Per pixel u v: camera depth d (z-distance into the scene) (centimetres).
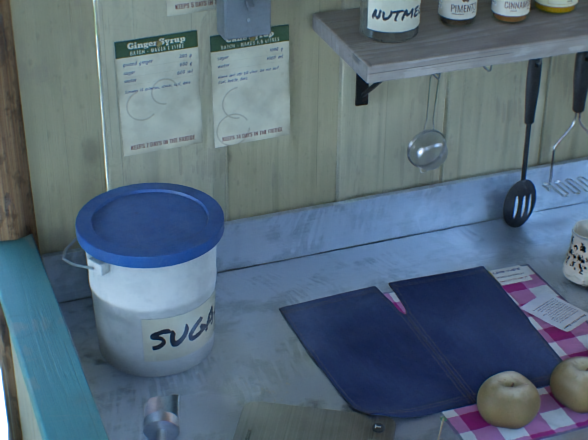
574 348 195.9
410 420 180.6
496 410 175.7
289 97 204.5
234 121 202.9
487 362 192.0
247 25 190.8
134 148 198.8
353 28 193.3
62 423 158.9
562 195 222.9
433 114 210.3
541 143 228.7
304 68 203.7
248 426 176.3
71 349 172.4
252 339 197.2
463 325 200.4
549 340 197.6
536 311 204.4
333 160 214.2
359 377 188.6
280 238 214.8
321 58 203.9
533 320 202.3
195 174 205.5
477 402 178.4
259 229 212.4
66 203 199.8
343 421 177.4
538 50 190.1
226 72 198.2
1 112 186.3
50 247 202.6
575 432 178.7
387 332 198.2
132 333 184.5
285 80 202.7
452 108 217.6
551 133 228.2
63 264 202.1
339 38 190.0
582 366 181.7
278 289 209.4
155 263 176.4
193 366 190.6
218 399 184.3
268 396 185.0
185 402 183.6
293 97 205.5
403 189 222.4
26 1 181.9
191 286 182.6
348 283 211.2
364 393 185.4
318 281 211.6
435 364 191.4
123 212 187.1
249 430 175.5
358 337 196.9
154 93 195.5
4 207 193.9
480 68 215.7
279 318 202.2
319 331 198.7
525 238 224.3
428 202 222.6
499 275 213.2
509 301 206.4
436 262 217.1
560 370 181.0
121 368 189.2
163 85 195.4
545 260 218.1
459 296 207.5
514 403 175.0
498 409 175.6
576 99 217.3
